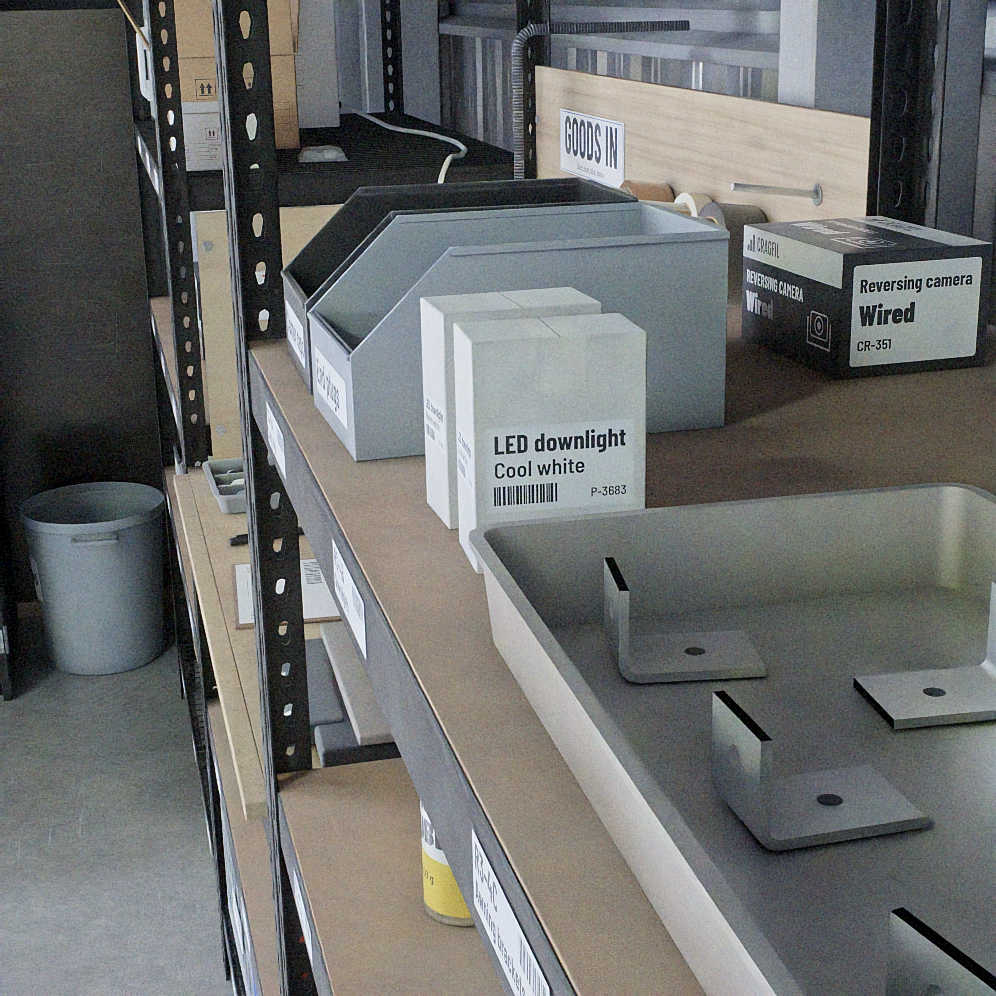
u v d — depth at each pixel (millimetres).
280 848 1432
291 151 2868
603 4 3125
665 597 729
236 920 2578
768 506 731
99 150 4217
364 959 1168
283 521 1384
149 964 2892
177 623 3949
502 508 784
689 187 1941
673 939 482
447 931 1201
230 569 2135
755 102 1729
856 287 1144
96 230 4273
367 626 790
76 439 4418
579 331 776
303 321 1147
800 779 567
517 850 540
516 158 2552
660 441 1016
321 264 1269
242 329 1301
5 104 4130
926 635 702
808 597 745
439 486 870
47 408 4375
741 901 502
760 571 736
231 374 2557
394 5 3655
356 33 4431
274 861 1501
